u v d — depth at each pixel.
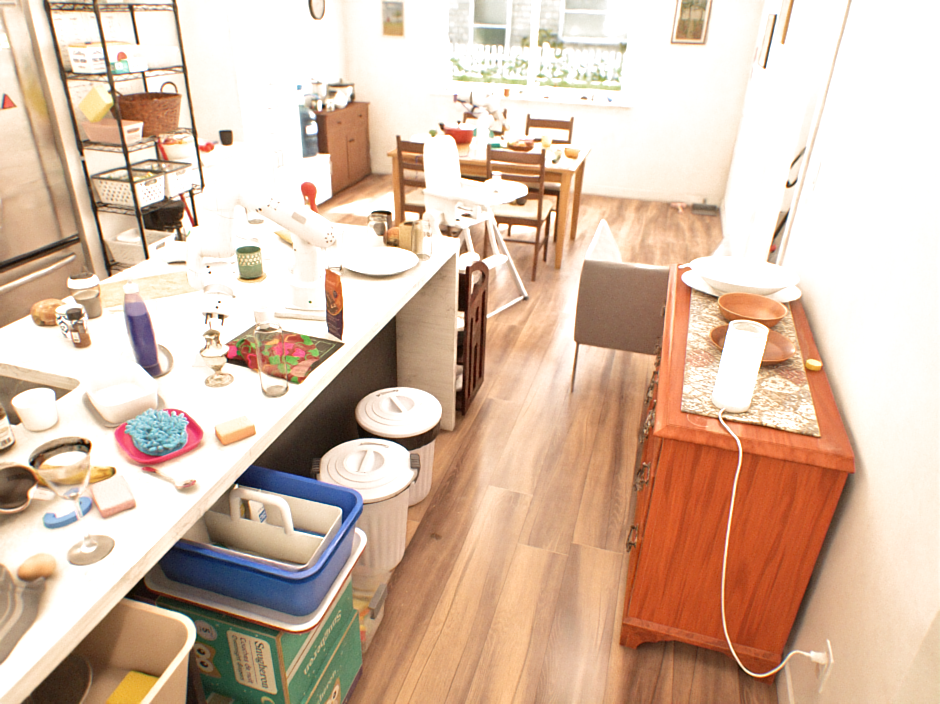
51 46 3.002
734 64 6.083
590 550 2.468
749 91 5.801
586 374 3.626
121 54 3.155
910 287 1.518
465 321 2.912
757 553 1.820
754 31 5.926
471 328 3.013
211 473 1.364
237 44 4.657
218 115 4.891
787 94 3.863
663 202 6.772
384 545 2.263
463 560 2.408
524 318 4.238
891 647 1.311
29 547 1.172
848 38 2.508
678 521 1.850
